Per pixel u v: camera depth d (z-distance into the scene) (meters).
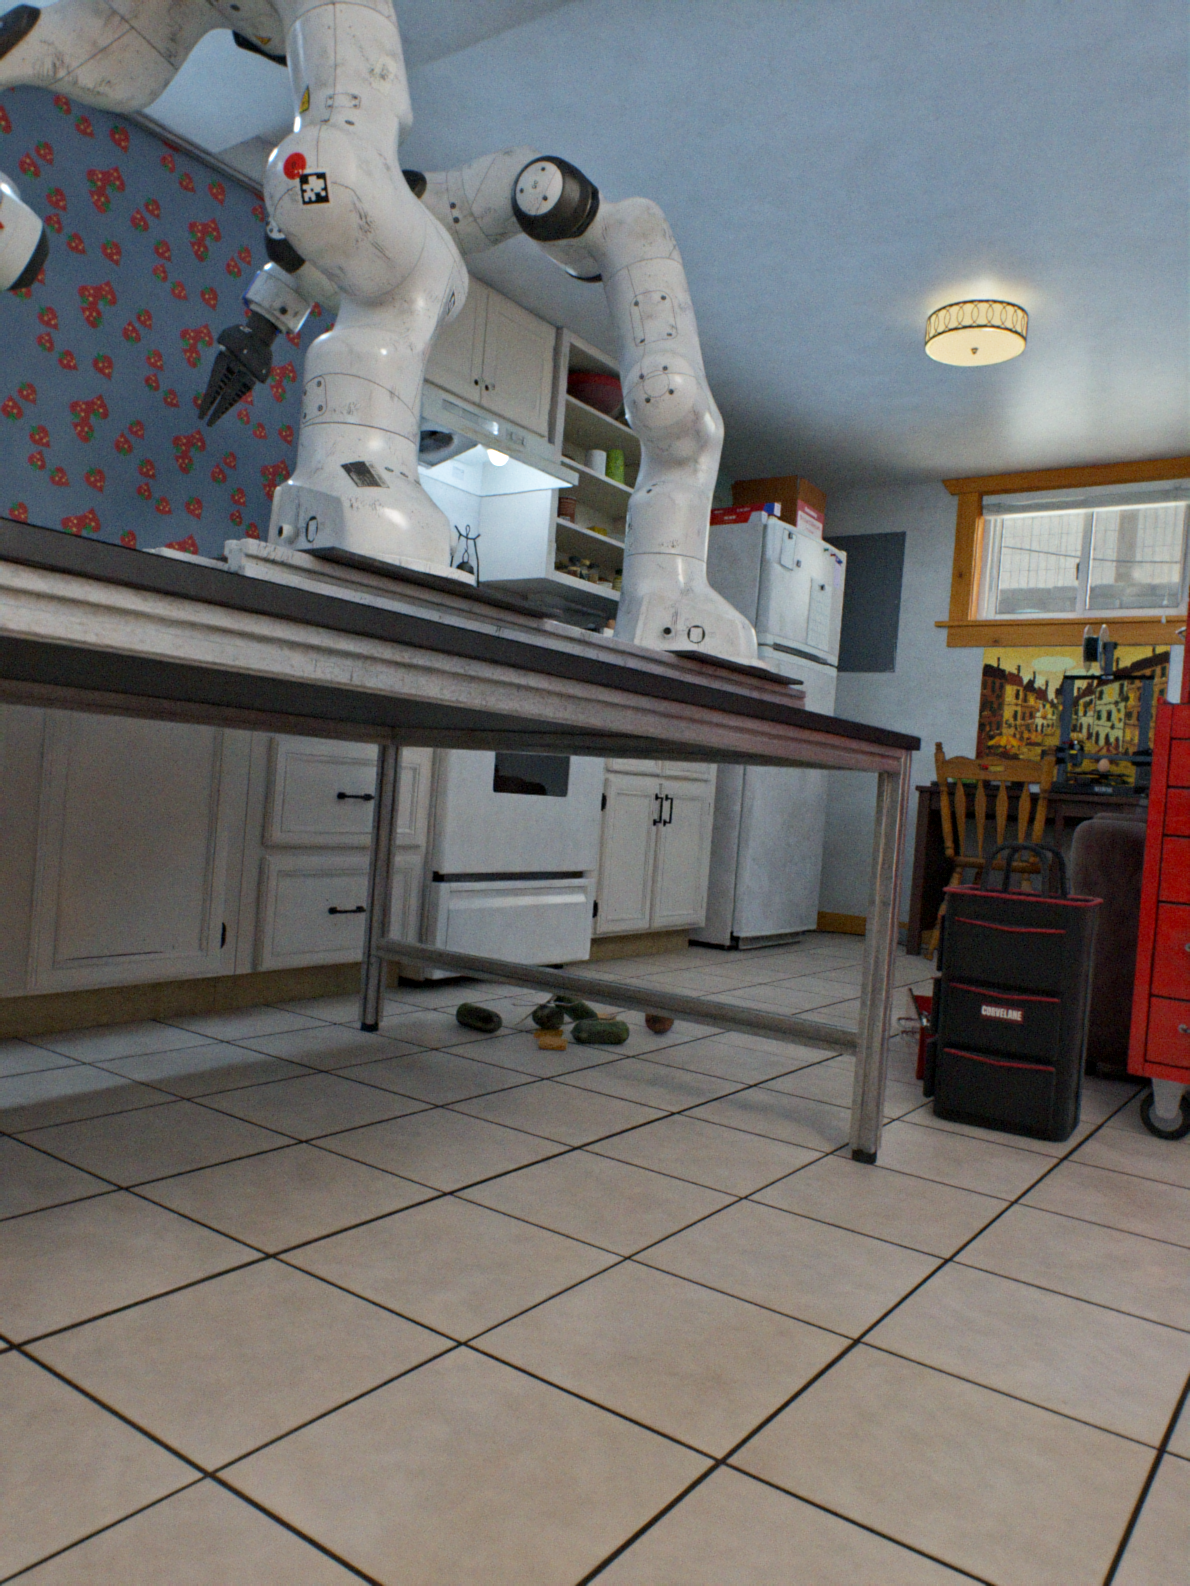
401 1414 1.082
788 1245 1.573
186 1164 1.708
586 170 2.985
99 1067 2.203
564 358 4.015
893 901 1.958
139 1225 1.472
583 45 2.486
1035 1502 1.019
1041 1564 0.934
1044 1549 0.954
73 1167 1.659
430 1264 1.422
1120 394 4.231
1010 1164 2.027
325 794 2.911
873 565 5.664
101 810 2.416
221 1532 0.897
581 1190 1.727
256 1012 2.799
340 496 0.972
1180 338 3.717
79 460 2.063
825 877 5.764
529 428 3.906
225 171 2.248
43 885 2.316
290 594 0.868
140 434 2.156
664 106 2.683
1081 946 2.177
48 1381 1.092
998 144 2.731
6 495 1.962
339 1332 1.231
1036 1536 0.971
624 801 4.019
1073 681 4.889
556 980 2.360
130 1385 1.096
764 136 2.772
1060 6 2.257
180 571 0.790
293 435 2.443
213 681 1.618
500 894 3.456
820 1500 0.998
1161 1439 1.144
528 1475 1.001
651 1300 1.368
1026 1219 1.749
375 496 0.975
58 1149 1.730
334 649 0.921
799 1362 1.243
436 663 1.015
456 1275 1.396
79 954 2.398
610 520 4.856
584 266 1.600
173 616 0.800
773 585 4.556
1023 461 5.097
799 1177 1.866
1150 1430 1.158
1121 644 4.986
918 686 5.522
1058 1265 1.575
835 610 5.027
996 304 3.481
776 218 3.155
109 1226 1.462
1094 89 2.501
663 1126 2.096
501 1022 2.772
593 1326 1.290
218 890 2.659
